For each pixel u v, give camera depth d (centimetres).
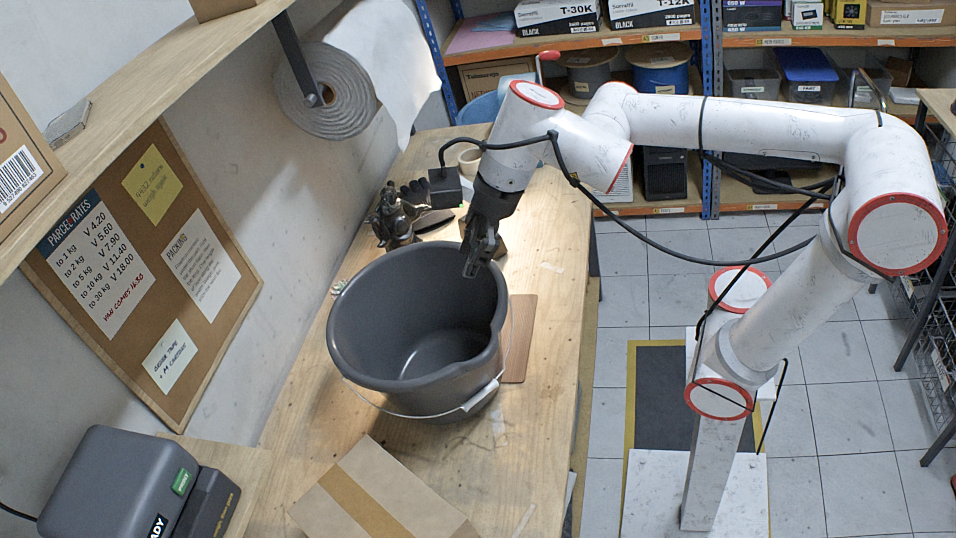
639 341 219.9
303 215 142.3
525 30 219.6
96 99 68.7
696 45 244.5
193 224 103.5
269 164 128.7
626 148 71.3
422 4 212.5
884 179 49.5
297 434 117.4
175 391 97.3
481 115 230.8
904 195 46.7
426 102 226.3
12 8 63.8
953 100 134.0
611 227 272.6
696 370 85.4
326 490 92.1
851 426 167.7
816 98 210.3
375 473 92.6
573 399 107.7
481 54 224.4
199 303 104.7
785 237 238.6
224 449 85.0
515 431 105.8
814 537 146.3
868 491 149.8
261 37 124.2
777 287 69.7
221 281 111.1
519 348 119.7
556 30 215.6
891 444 157.6
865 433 164.0
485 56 224.7
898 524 138.8
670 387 200.7
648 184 258.1
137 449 67.2
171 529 64.7
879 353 183.3
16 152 41.6
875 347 185.7
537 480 97.3
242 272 117.8
